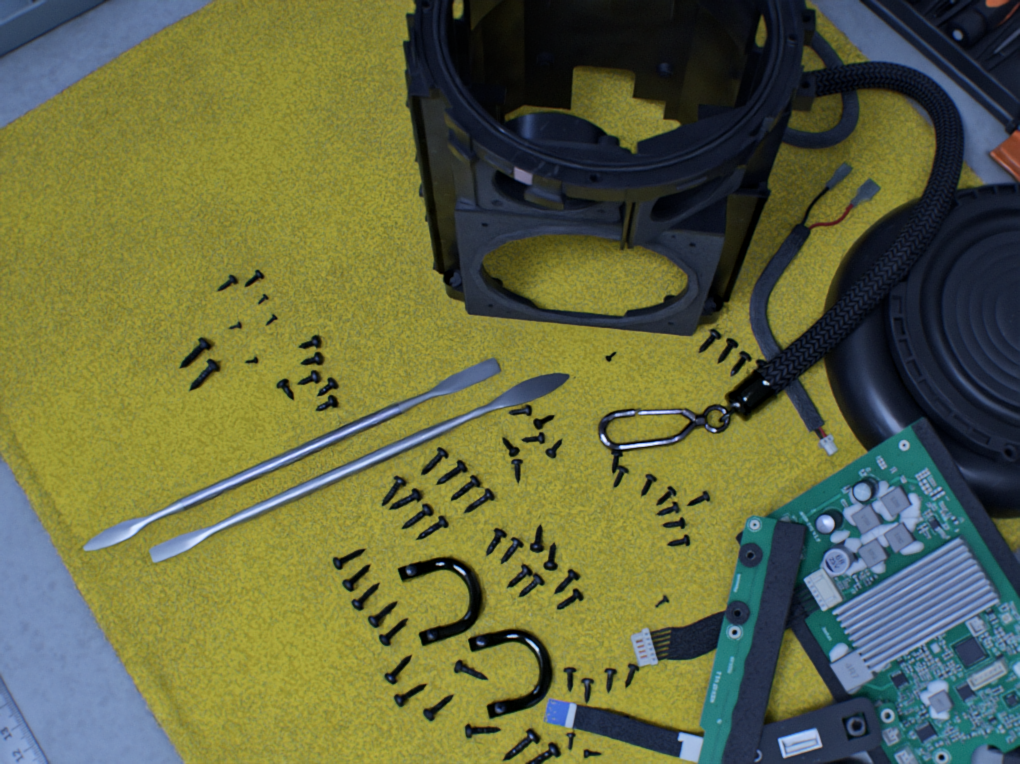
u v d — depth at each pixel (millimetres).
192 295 519
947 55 546
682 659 466
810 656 464
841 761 459
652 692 464
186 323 515
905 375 481
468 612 470
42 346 513
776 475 492
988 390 476
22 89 559
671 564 480
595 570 479
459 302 517
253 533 486
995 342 482
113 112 549
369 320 514
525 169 373
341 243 526
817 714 441
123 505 490
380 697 465
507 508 487
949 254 500
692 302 478
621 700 464
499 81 518
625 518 486
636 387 504
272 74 555
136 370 509
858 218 528
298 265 523
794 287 517
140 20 571
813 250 524
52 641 476
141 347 512
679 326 502
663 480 492
